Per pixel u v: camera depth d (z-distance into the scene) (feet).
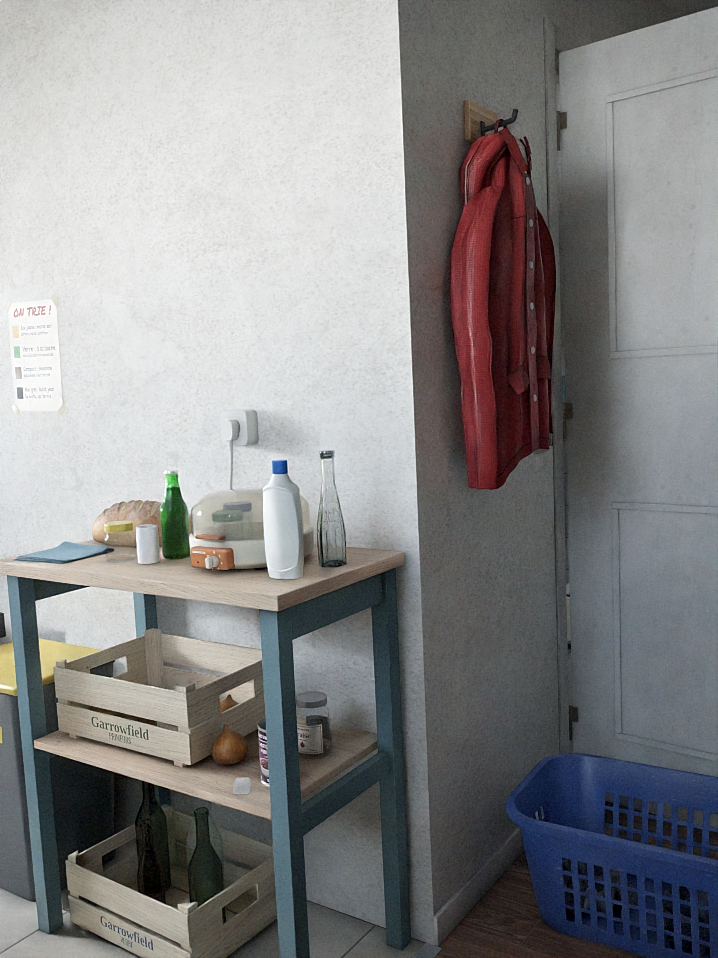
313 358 6.281
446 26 6.120
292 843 5.171
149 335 7.164
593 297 7.749
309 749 5.889
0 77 7.822
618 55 7.376
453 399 6.330
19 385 8.170
